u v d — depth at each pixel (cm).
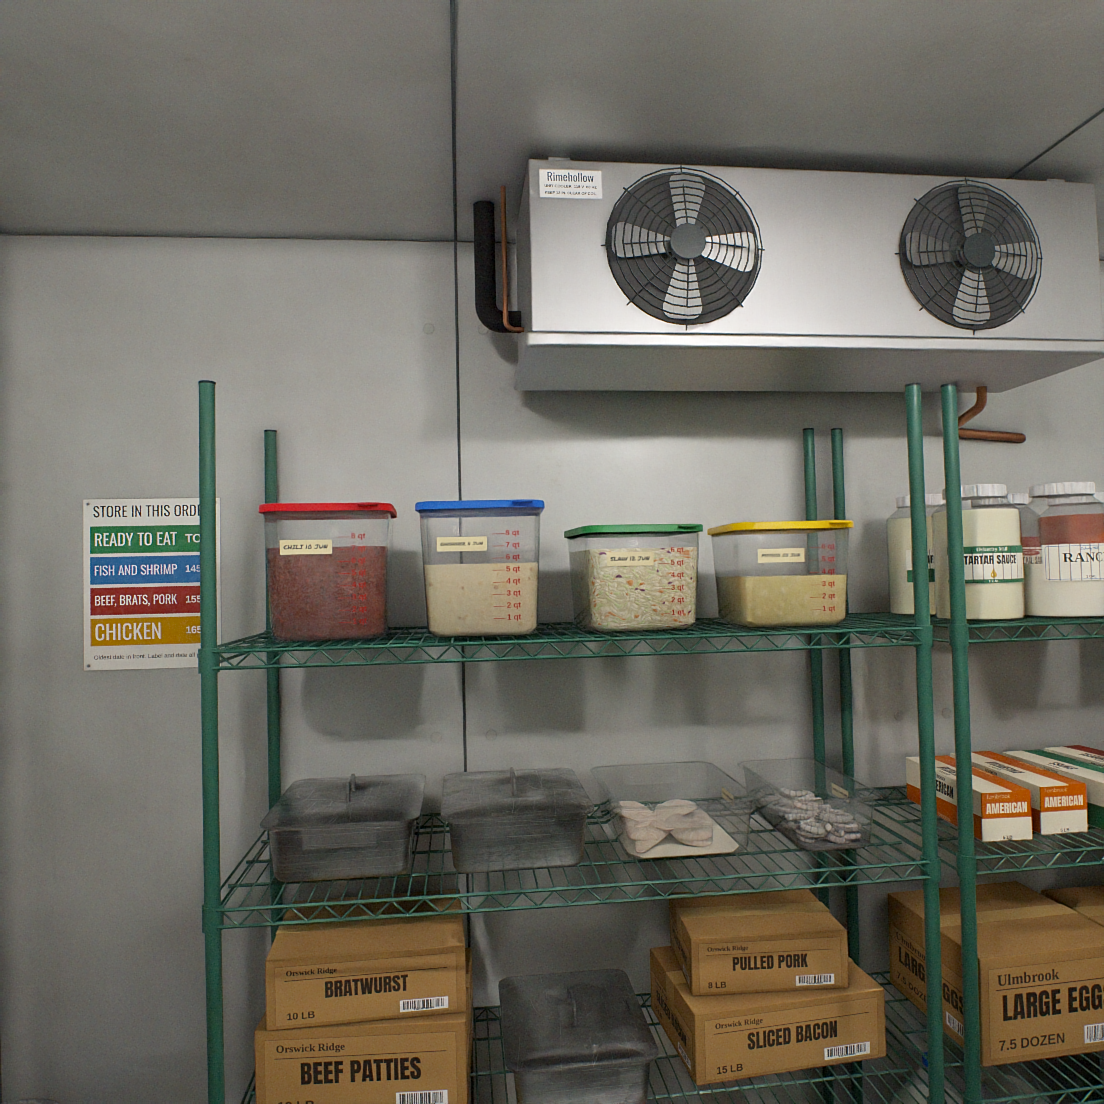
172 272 173.0
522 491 179.7
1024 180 151.6
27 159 139.7
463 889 174.8
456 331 179.1
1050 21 109.8
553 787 151.1
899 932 173.0
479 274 160.5
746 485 185.5
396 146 139.6
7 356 168.5
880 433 189.8
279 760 168.0
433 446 177.8
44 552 167.8
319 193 156.0
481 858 135.8
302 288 176.0
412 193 157.1
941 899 173.2
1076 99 128.7
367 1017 137.8
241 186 152.2
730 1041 144.4
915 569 139.6
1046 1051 147.3
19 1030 163.5
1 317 168.6
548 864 137.2
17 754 165.6
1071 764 163.5
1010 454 193.3
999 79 123.2
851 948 179.7
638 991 178.2
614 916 178.3
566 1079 134.4
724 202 144.5
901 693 187.8
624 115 131.7
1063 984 148.2
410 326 178.3
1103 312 197.7
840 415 188.8
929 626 138.2
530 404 180.6
